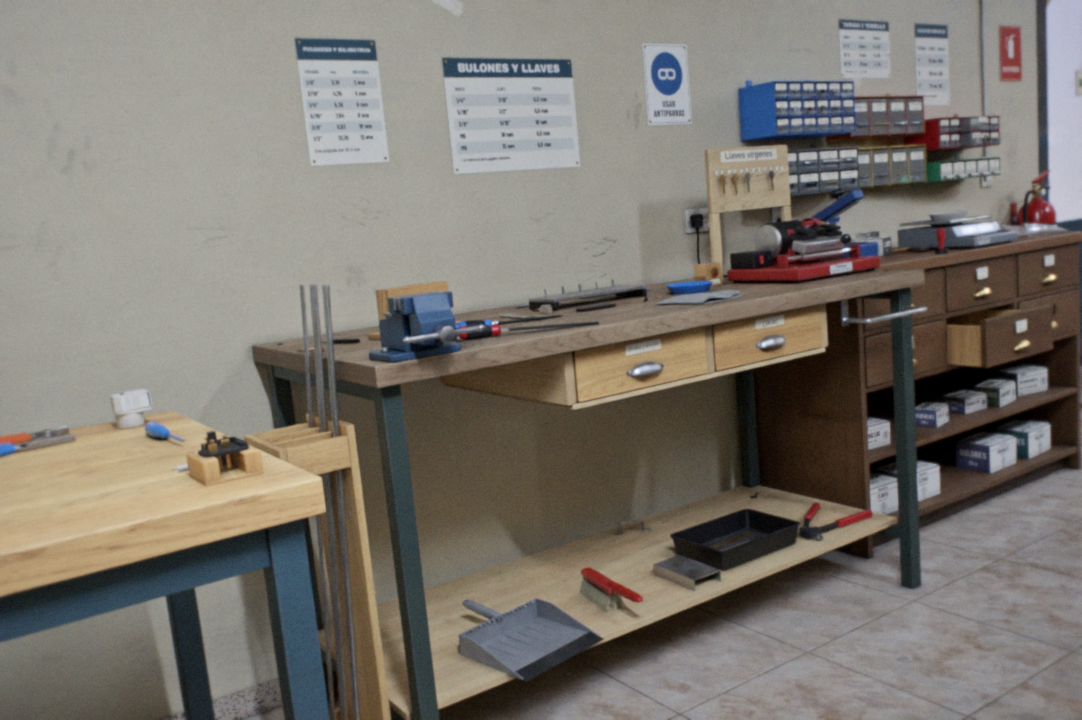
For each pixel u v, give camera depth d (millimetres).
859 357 2877
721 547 2652
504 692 2349
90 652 2134
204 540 965
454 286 2583
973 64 3827
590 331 1972
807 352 2410
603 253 2857
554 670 2439
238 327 2266
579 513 2877
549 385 2049
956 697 2131
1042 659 2261
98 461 1221
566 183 2763
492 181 2625
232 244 2244
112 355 2115
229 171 2228
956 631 2442
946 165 3527
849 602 2674
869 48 3463
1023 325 3115
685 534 2655
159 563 967
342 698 1969
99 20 2052
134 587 955
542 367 2060
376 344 2050
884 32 3504
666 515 2984
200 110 2182
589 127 2795
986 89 3870
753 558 2540
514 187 2666
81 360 2081
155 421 1476
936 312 3068
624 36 2842
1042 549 2919
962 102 3804
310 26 2310
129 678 2185
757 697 2212
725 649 2464
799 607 2673
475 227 2606
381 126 2430
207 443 1076
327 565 2035
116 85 2080
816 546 2602
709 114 3054
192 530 958
